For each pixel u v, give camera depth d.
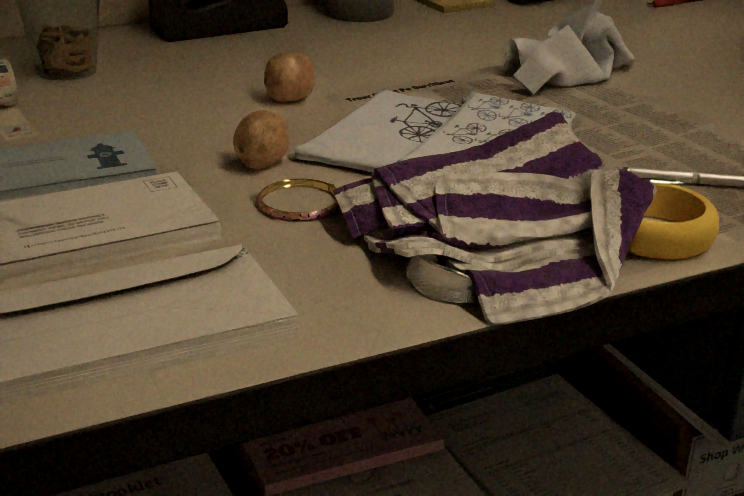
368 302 0.726
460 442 1.333
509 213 0.775
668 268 0.775
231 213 0.842
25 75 1.119
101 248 0.763
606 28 1.139
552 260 0.757
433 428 1.270
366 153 0.920
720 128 1.018
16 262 0.739
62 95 1.068
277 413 0.655
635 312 0.755
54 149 0.928
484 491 1.267
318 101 1.065
